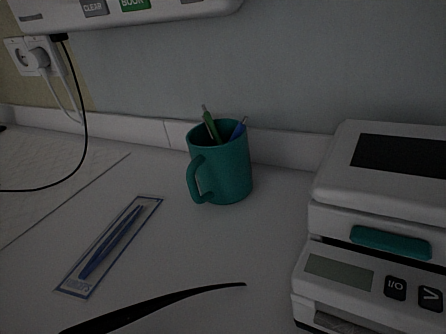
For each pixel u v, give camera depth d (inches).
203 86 18.36
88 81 23.45
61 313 12.01
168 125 20.93
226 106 18.35
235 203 16.04
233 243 13.73
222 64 16.90
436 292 7.53
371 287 8.07
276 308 10.83
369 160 9.38
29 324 11.81
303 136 16.29
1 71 29.13
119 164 21.57
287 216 14.63
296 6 13.46
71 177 20.84
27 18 16.66
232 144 14.17
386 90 13.55
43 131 29.63
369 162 9.30
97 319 9.71
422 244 7.71
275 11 14.00
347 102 14.69
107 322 9.74
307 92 15.40
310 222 9.53
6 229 17.06
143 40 18.65
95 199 18.36
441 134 10.02
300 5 13.36
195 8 11.54
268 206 15.44
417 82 12.79
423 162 8.89
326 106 15.32
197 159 14.07
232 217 15.17
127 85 21.56
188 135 15.46
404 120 13.87
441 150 9.24
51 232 16.36
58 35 17.06
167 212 16.28
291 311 10.65
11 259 15.06
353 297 7.95
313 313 9.03
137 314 10.13
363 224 8.58
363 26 12.63
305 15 13.48
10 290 13.40
